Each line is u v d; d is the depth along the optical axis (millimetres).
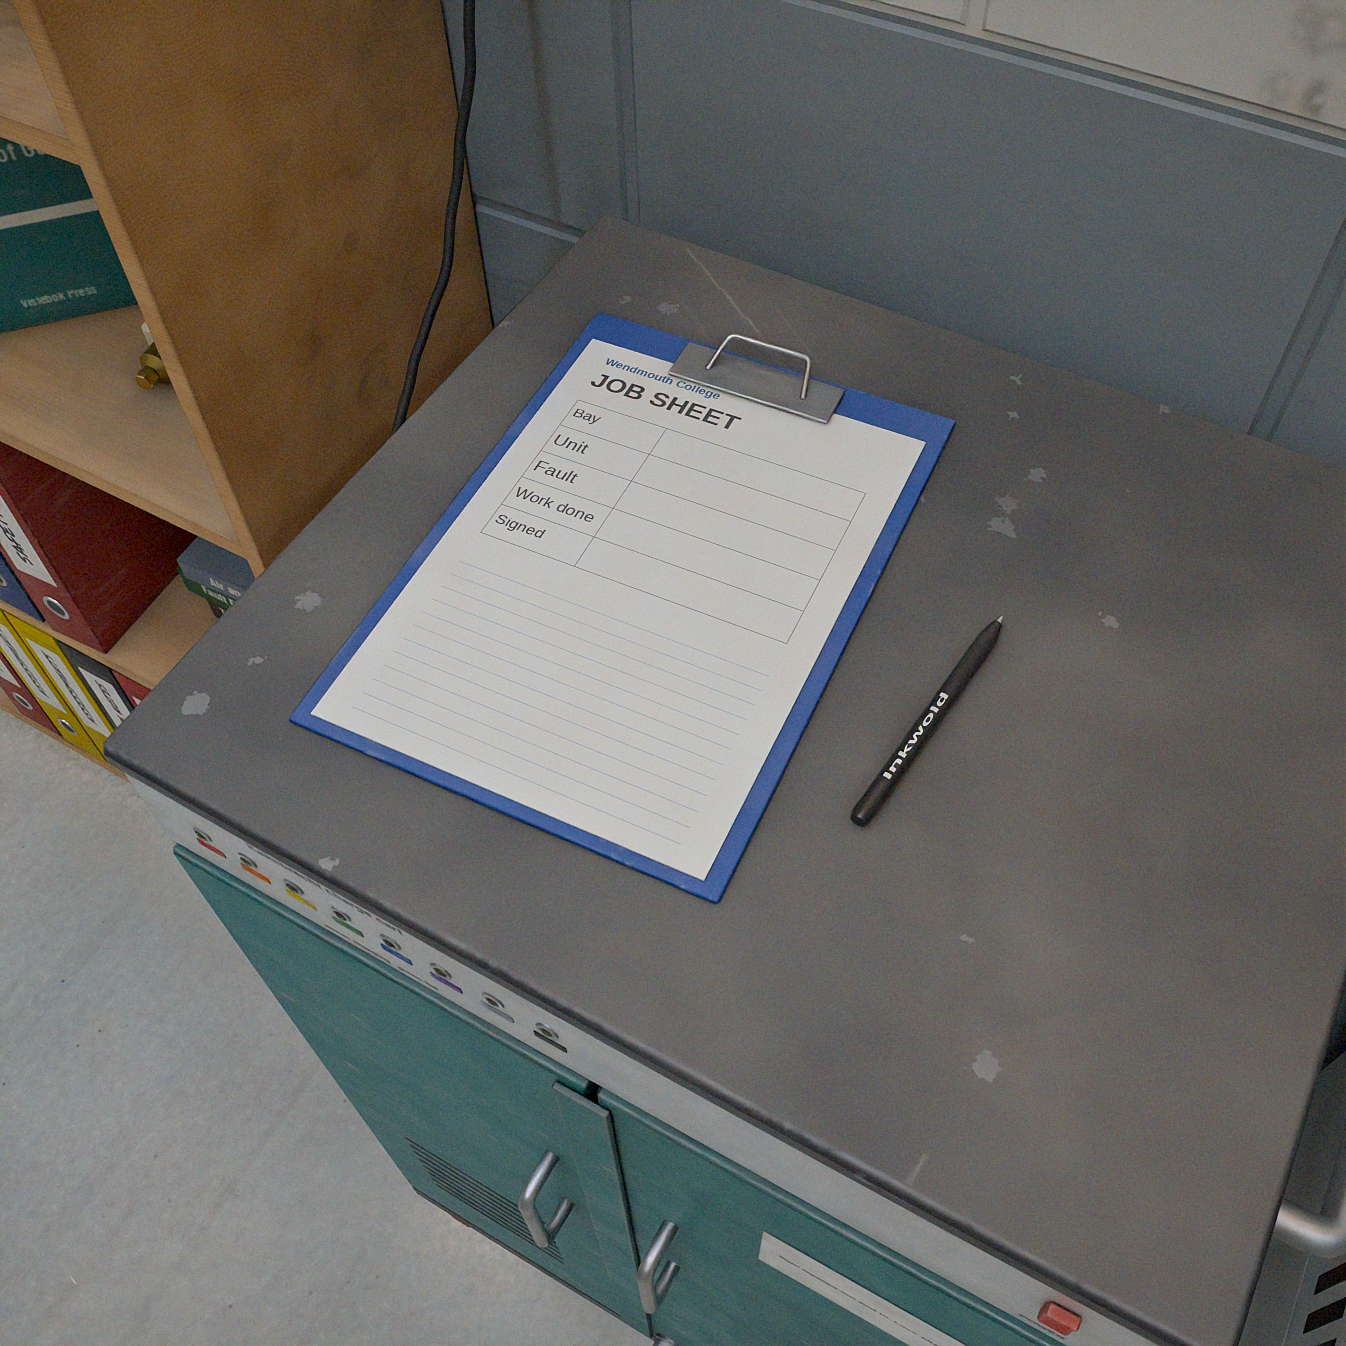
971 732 629
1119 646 656
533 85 888
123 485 989
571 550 694
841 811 606
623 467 727
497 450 739
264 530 936
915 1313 640
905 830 599
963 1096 529
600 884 587
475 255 1032
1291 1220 532
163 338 782
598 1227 892
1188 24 646
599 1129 665
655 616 667
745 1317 896
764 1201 624
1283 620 663
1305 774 611
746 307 810
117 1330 1367
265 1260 1407
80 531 1237
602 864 593
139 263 735
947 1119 524
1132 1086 529
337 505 722
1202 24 642
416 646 659
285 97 781
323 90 807
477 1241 1415
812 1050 541
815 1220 605
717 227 901
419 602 676
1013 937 568
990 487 720
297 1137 1483
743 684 642
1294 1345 929
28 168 991
